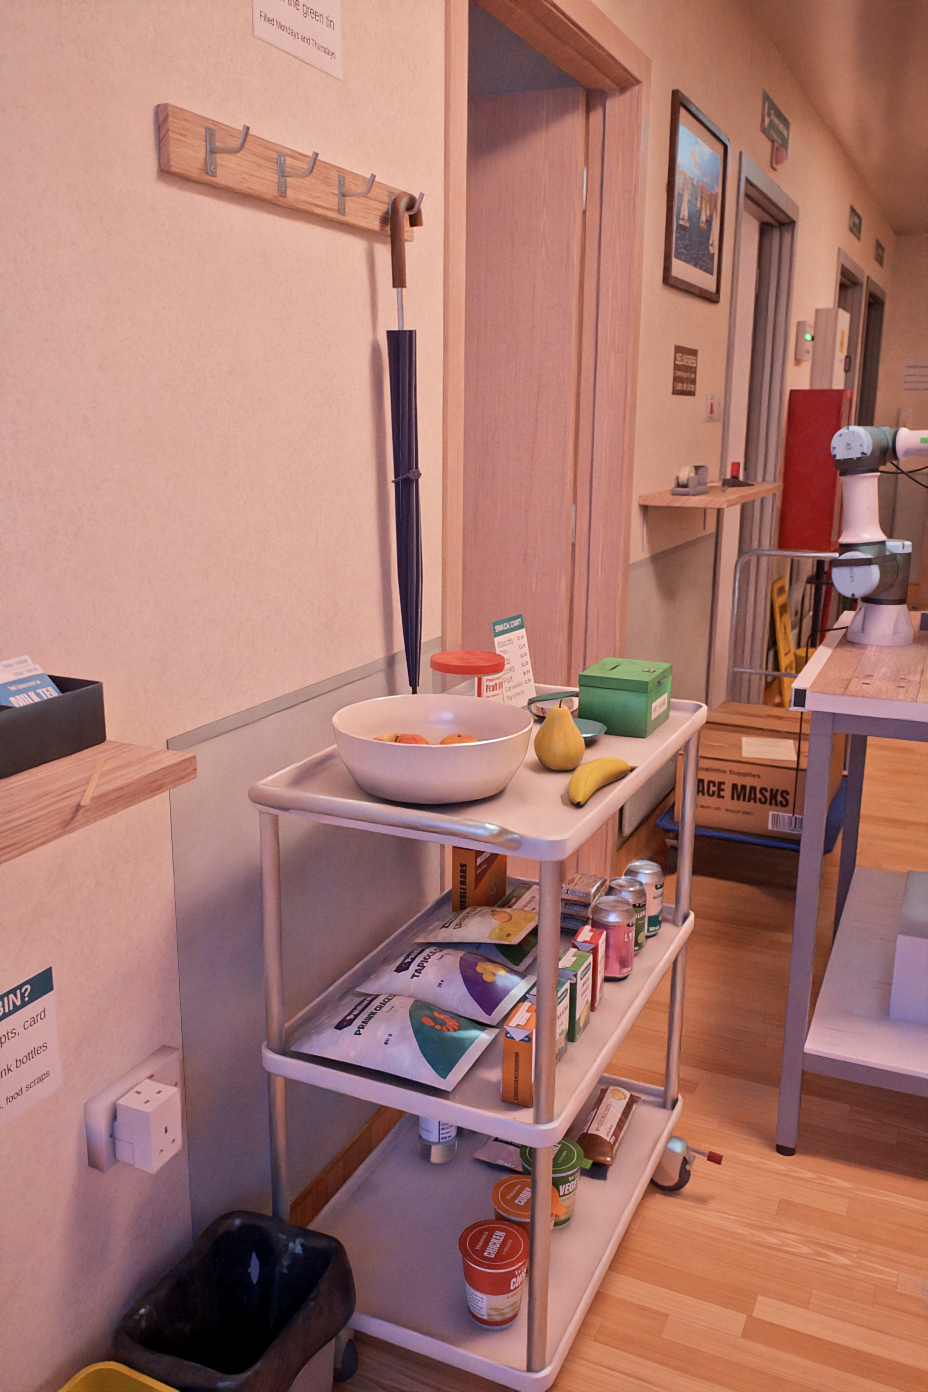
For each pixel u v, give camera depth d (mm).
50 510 1218
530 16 2296
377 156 1739
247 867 1627
